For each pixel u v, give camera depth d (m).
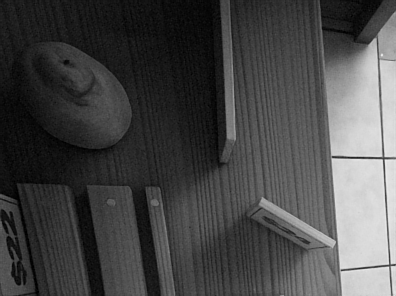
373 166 1.327
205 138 0.371
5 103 0.316
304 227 0.337
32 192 0.311
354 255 1.321
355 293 1.332
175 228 0.365
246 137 0.386
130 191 0.338
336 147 1.269
